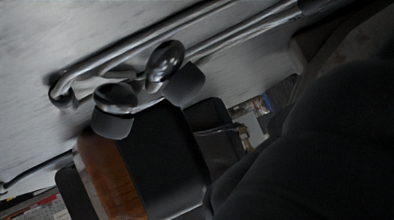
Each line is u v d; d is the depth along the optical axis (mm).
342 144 80
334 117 84
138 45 210
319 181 77
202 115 697
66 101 216
